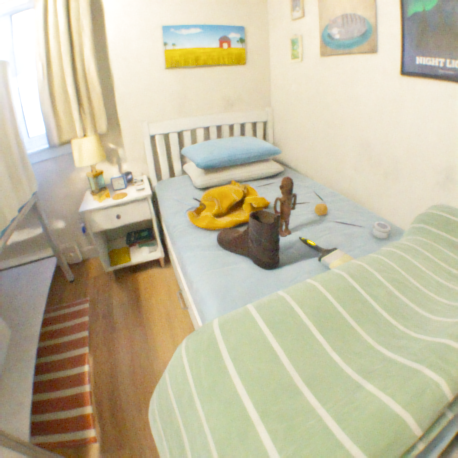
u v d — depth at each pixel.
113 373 0.975
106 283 1.538
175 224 1.118
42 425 0.666
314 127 1.444
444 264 0.550
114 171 1.595
